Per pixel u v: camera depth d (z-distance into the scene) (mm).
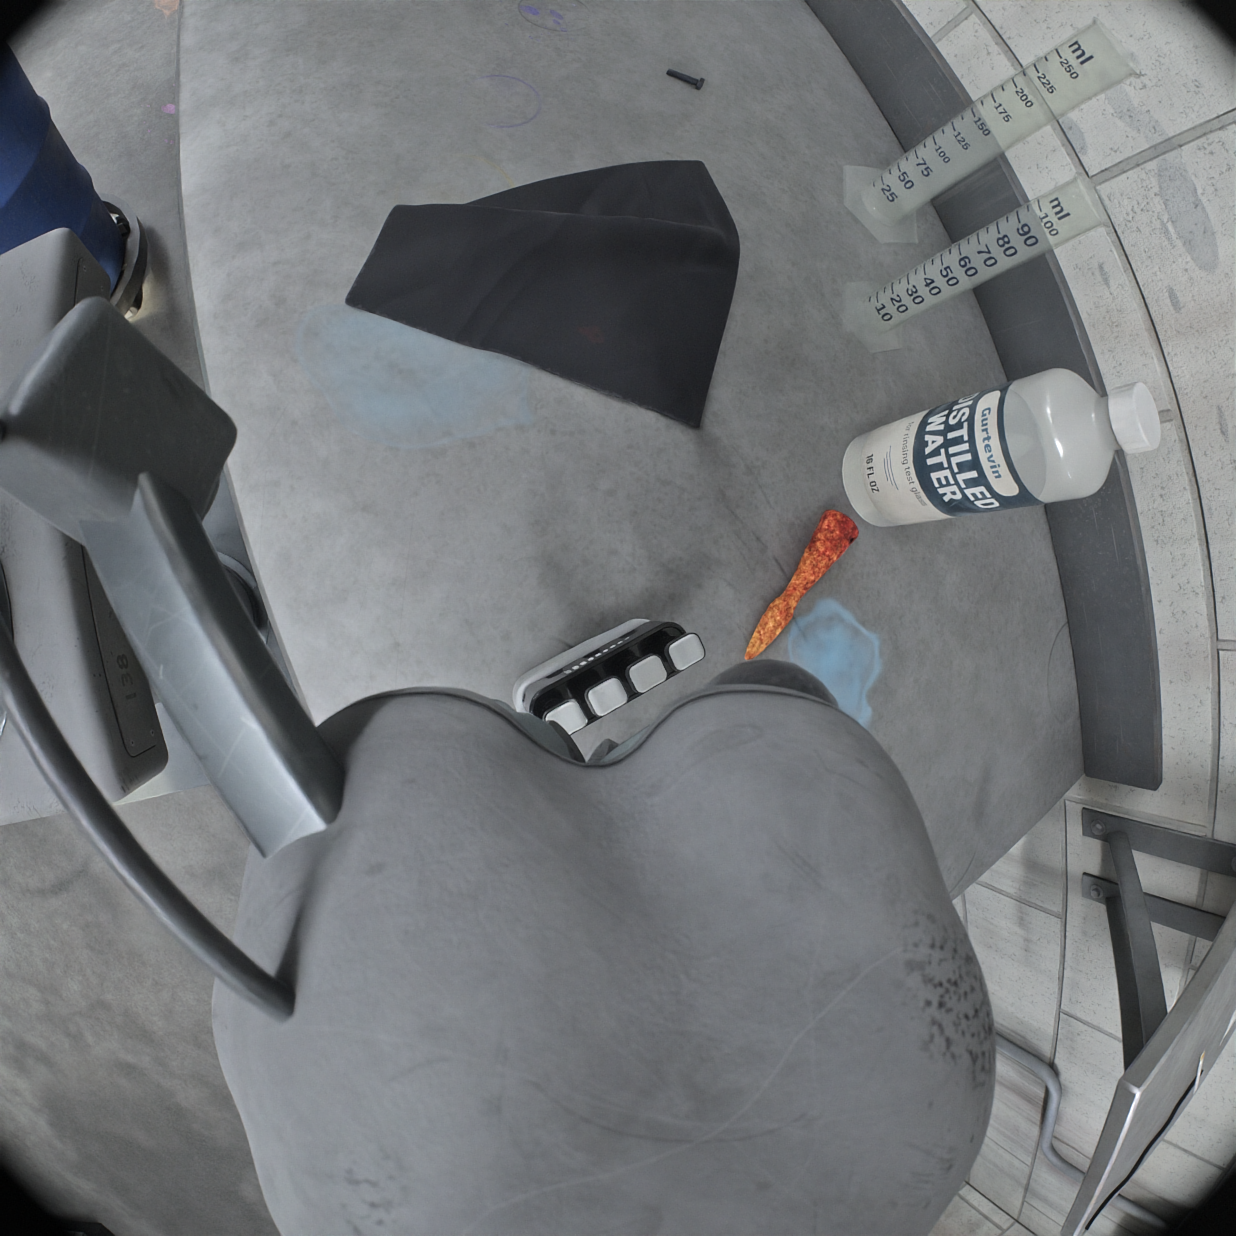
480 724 64
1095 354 390
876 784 59
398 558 295
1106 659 436
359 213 282
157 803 951
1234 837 353
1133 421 196
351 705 69
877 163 407
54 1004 804
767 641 354
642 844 56
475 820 52
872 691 388
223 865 992
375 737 60
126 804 926
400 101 285
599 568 328
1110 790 505
